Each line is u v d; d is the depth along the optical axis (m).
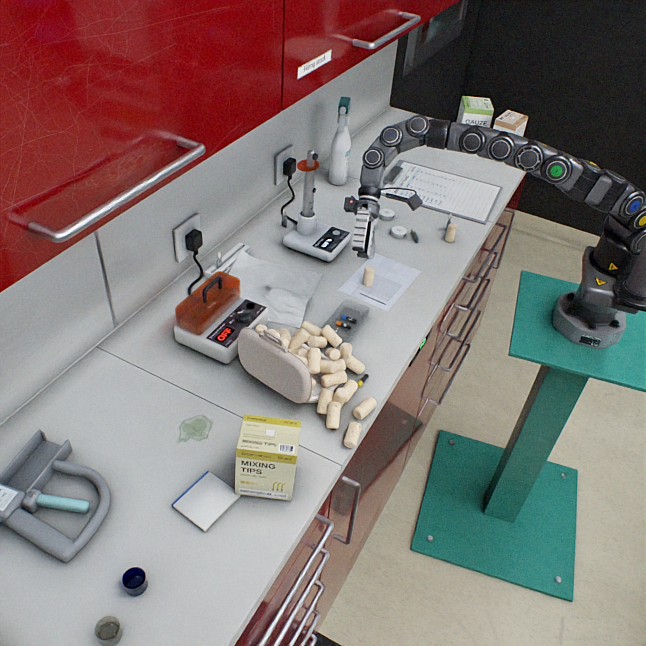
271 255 1.460
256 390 1.140
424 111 2.615
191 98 0.665
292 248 1.468
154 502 0.952
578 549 1.927
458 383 2.436
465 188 1.764
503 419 2.311
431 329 1.420
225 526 0.931
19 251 0.530
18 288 0.971
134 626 0.811
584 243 3.206
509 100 2.972
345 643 1.668
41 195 0.529
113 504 0.944
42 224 0.542
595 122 2.842
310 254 1.451
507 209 1.869
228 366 1.181
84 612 0.819
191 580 0.864
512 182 1.821
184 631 0.811
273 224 1.560
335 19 0.891
